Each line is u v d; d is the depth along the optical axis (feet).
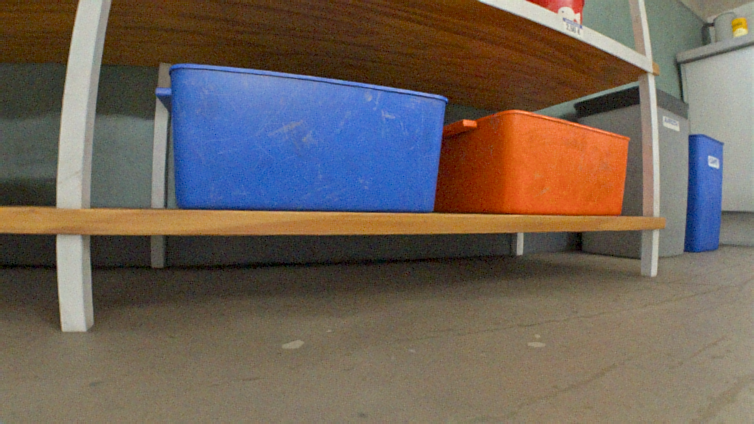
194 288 1.681
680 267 2.399
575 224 1.703
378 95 1.453
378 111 1.459
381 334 1.141
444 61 2.200
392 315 1.357
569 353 0.952
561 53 1.957
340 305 1.487
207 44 1.941
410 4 1.560
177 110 1.206
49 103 1.962
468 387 0.780
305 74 2.467
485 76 2.419
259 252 2.497
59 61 1.939
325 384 0.790
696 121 4.553
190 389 0.719
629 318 1.243
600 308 1.407
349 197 1.448
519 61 2.127
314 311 1.387
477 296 1.673
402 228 1.339
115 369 0.763
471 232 1.459
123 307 1.274
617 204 2.143
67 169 0.948
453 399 0.727
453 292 1.758
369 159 1.464
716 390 0.630
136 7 1.472
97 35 0.976
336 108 1.396
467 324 1.248
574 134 1.907
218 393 0.716
